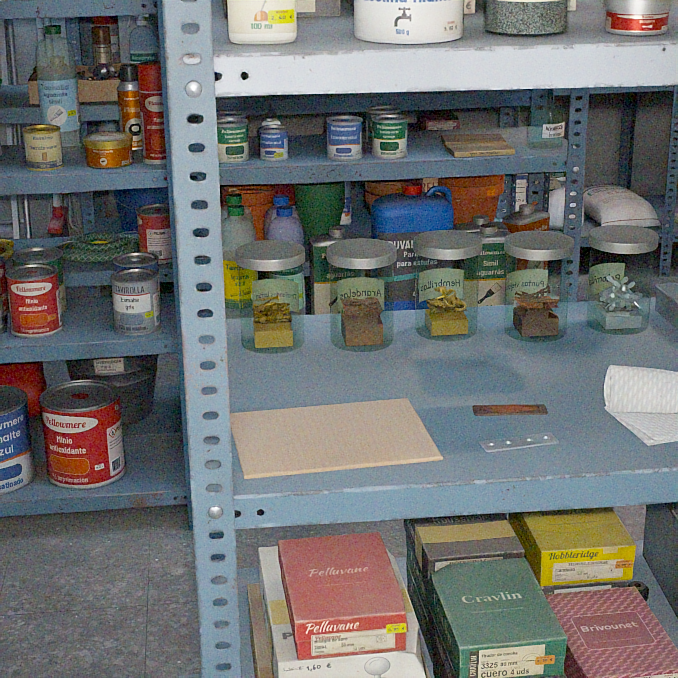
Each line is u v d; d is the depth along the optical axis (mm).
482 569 1521
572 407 1406
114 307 2728
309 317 1681
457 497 1249
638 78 1122
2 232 4221
